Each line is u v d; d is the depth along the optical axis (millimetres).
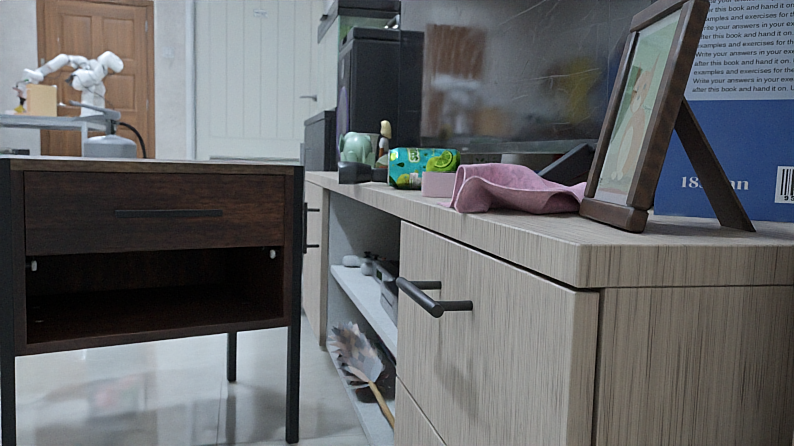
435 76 1414
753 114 635
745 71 634
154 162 1132
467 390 609
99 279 1475
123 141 2747
